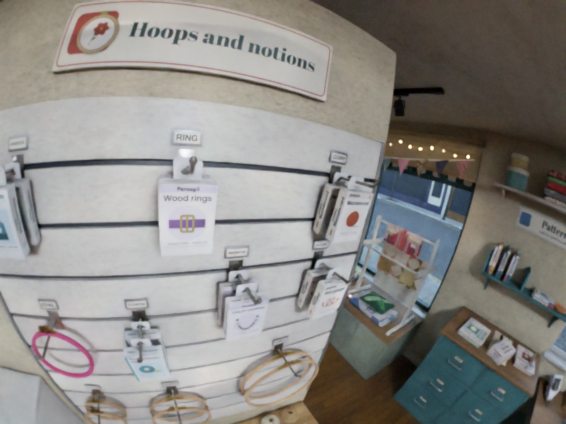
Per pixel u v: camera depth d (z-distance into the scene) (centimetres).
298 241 48.1
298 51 34.0
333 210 45.2
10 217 14.4
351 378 177.5
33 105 16.2
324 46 35.7
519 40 25.7
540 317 83.6
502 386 70.0
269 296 49.7
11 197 14.2
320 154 43.3
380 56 43.7
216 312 44.4
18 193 16.8
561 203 67.2
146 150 28.7
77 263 27.6
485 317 132.7
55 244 24.7
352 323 197.4
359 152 48.0
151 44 23.2
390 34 64.0
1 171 12.7
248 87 34.0
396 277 203.0
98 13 16.0
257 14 29.0
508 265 119.9
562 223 75.0
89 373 28.0
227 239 40.1
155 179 30.8
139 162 29.6
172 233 27.5
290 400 82.8
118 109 24.4
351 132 47.3
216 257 40.2
